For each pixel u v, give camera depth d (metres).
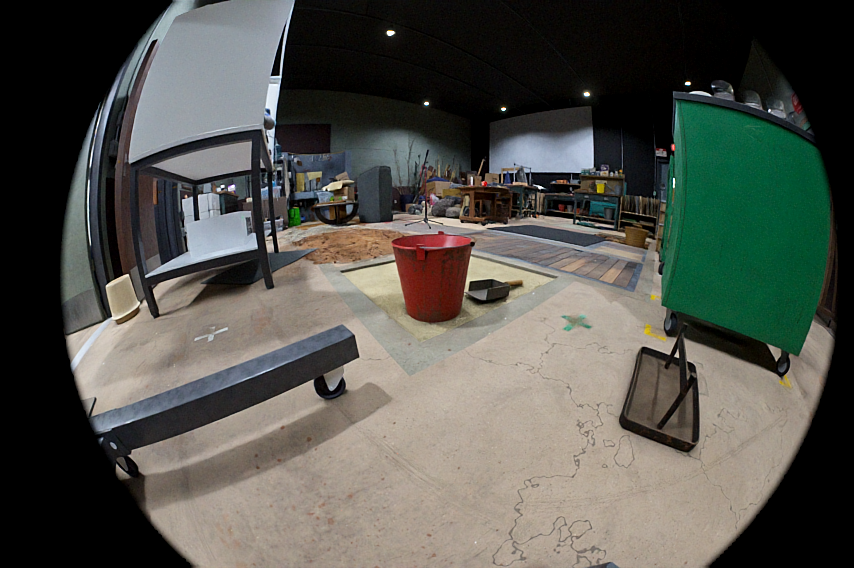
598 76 3.981
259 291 0.940
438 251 0.670
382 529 0.173
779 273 0.180
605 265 1.443
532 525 0.176
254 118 0.671
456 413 0.399
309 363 0.338
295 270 1.288
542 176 7.671
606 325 0.686
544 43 3.218
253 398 0.254
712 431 0.190
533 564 0.114
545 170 7.482
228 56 0.399
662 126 3.914
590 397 0.404
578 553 0.111
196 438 0.186
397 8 2.276
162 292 0.785
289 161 5.109
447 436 0.347
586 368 0.497
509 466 0.282
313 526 0.148
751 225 0.264
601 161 5.860
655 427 0.274
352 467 0.267
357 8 2.057
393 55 4.023
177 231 1.508
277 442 0.272
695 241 0.448
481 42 3.552
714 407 0.241
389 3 2.093
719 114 0.241
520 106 7.340
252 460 0.215
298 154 4.951
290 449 0.268
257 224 0.862
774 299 0.200
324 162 5.817
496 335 0.670
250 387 0.251
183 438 0.164
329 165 5.949
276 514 0.142
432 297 0.737
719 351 0.406
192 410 0.159
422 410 0.405
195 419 0.160
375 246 1.936
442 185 7.114
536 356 0.564
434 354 0.584
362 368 0.515
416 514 0.203
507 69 4.726
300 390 0.413
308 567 0.078
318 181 5.848
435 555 0.141
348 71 4.437
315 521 0.158
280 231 3.827
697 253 0.449
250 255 0.871
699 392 0.306
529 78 5.065
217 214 2.125
